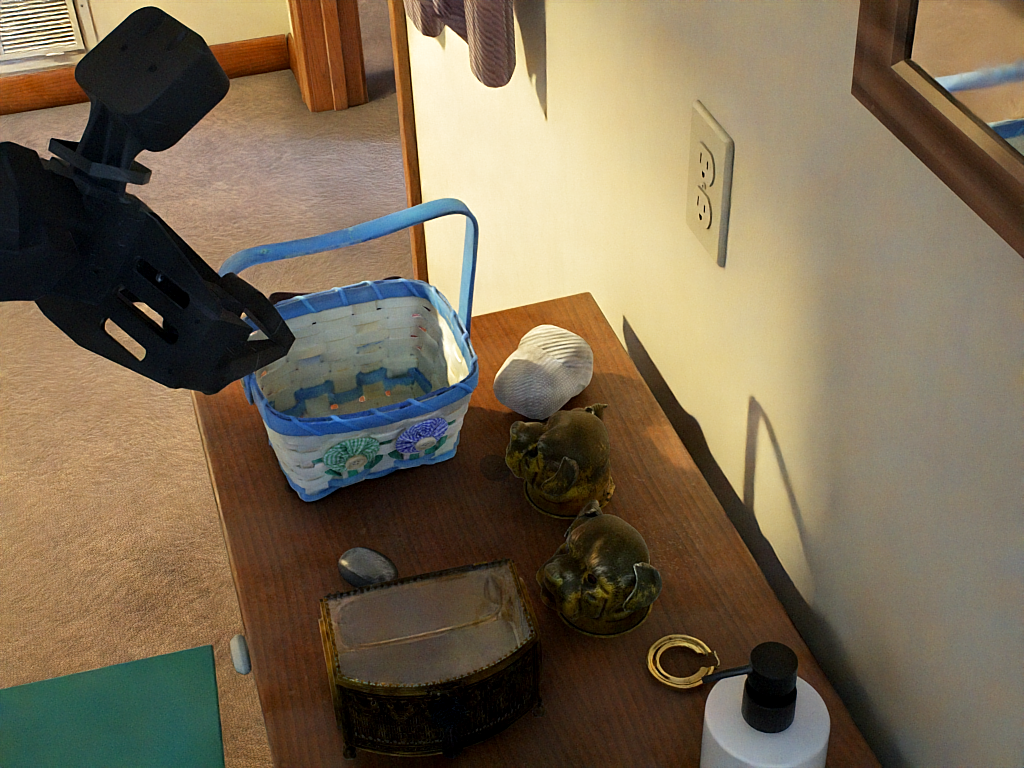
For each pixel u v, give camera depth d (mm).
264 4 3445
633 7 1227
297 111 3388
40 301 662
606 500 1204
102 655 2166
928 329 868
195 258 726
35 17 3304
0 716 1235
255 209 3076
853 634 1072
